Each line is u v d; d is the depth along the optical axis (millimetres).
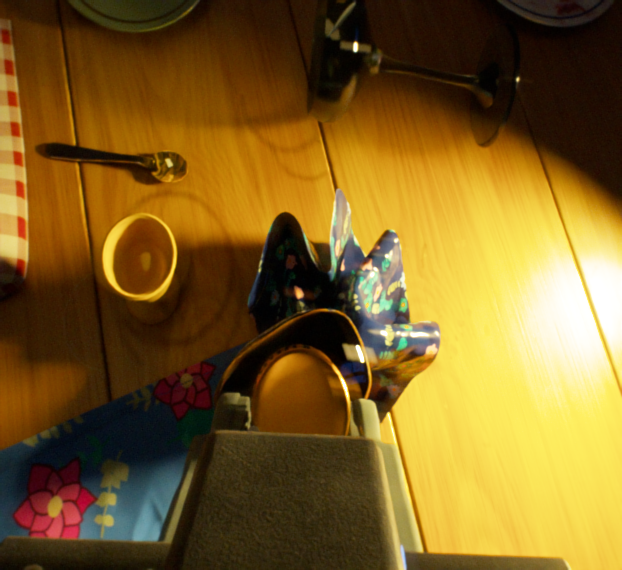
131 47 449
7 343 373
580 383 436
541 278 456
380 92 478
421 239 447
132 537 354
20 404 365
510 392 425
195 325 398
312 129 457
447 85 492
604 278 466
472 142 480
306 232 432
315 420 161
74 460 361
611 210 485
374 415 175
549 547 398
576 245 470
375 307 384
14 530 344
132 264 367
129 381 380
